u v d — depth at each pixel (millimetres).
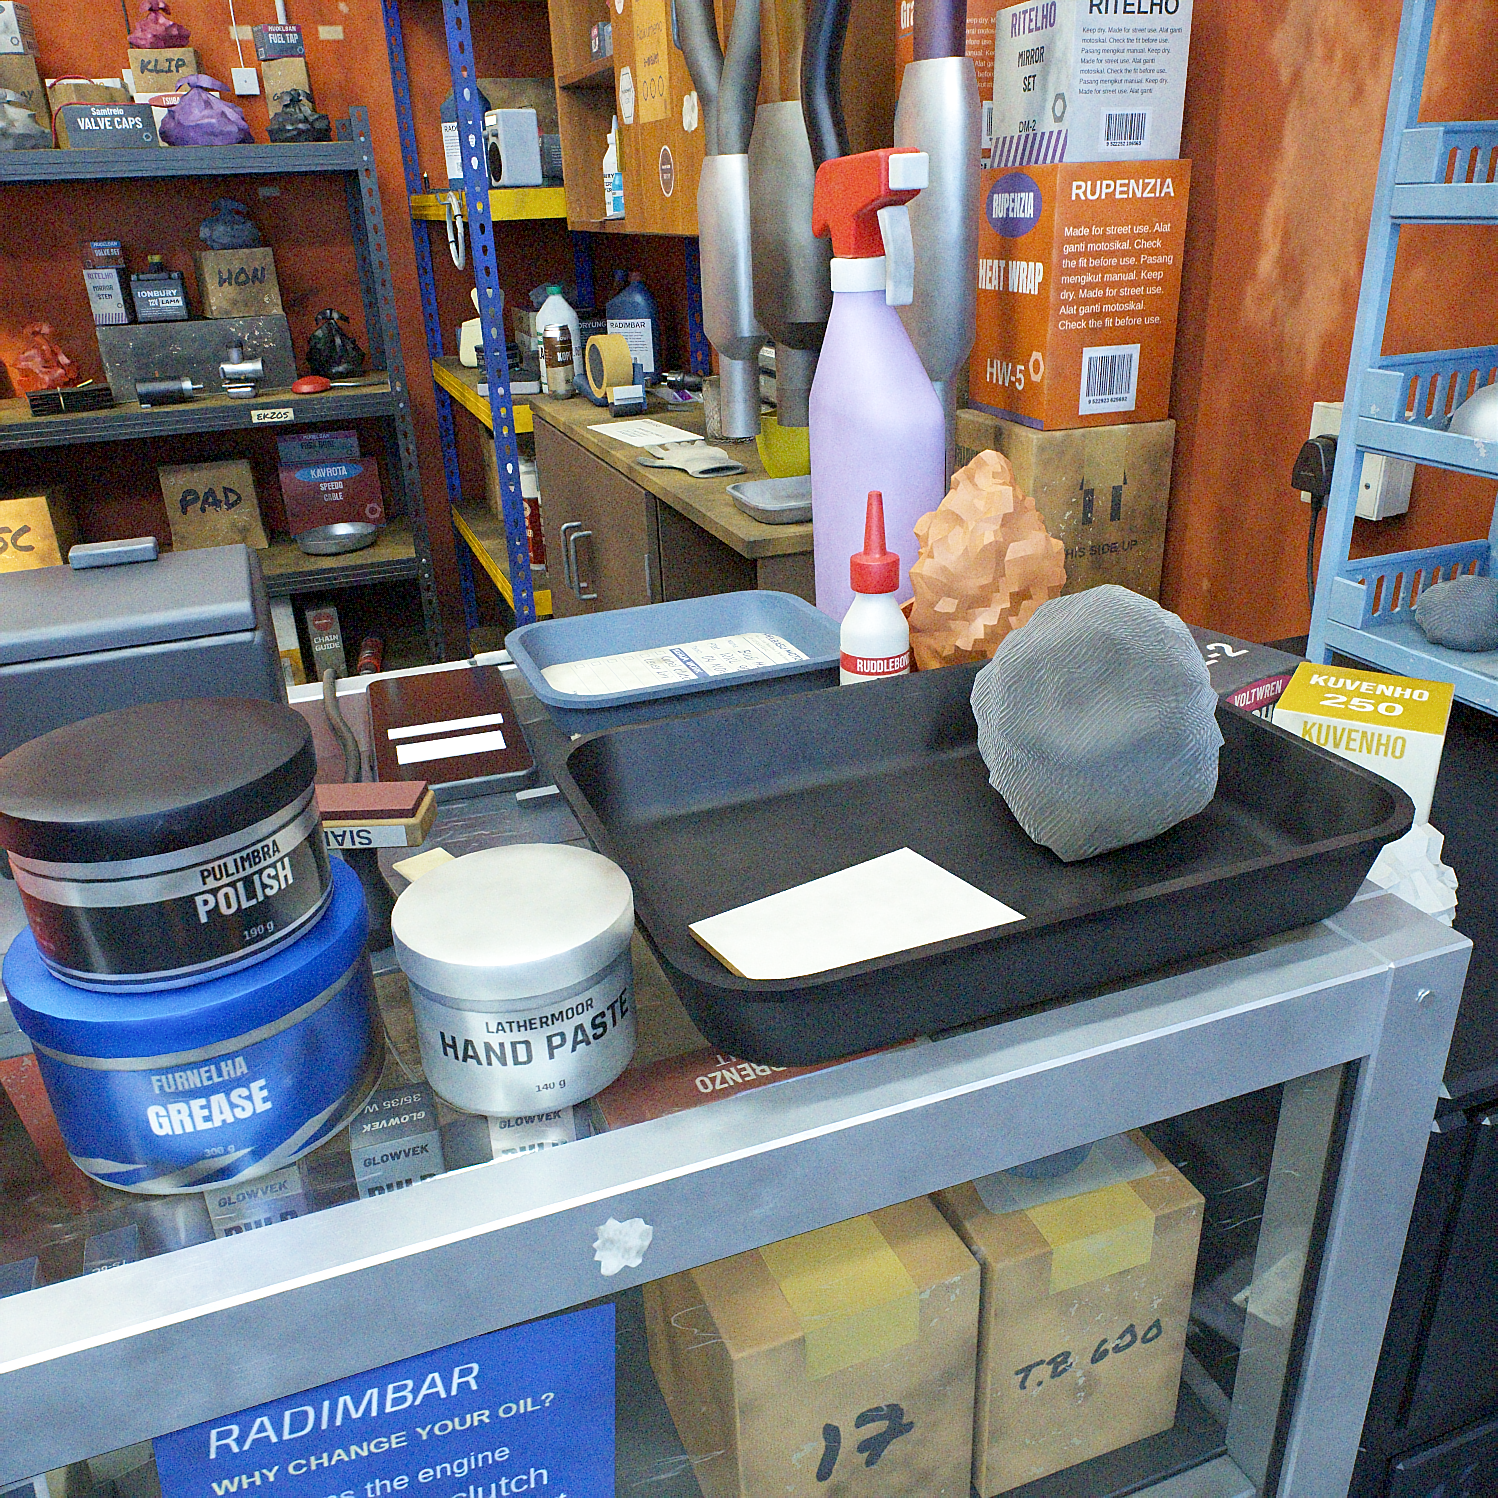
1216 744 488
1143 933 411
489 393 2549
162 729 361
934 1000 389
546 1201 342
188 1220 724
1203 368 1264
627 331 2694
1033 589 606
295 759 343
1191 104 1216
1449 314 992
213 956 334
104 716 373
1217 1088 420
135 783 328
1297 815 495
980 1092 381
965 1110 382
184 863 322
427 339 3359
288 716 367
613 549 1990
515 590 2689
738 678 625
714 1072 734
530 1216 339
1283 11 1093
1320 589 870
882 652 592
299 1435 347
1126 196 1174
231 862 330
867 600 590
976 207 1000
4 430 2729
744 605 751
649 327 2680
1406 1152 473
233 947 337
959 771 575
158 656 498
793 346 1311
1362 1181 470
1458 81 951
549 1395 374
